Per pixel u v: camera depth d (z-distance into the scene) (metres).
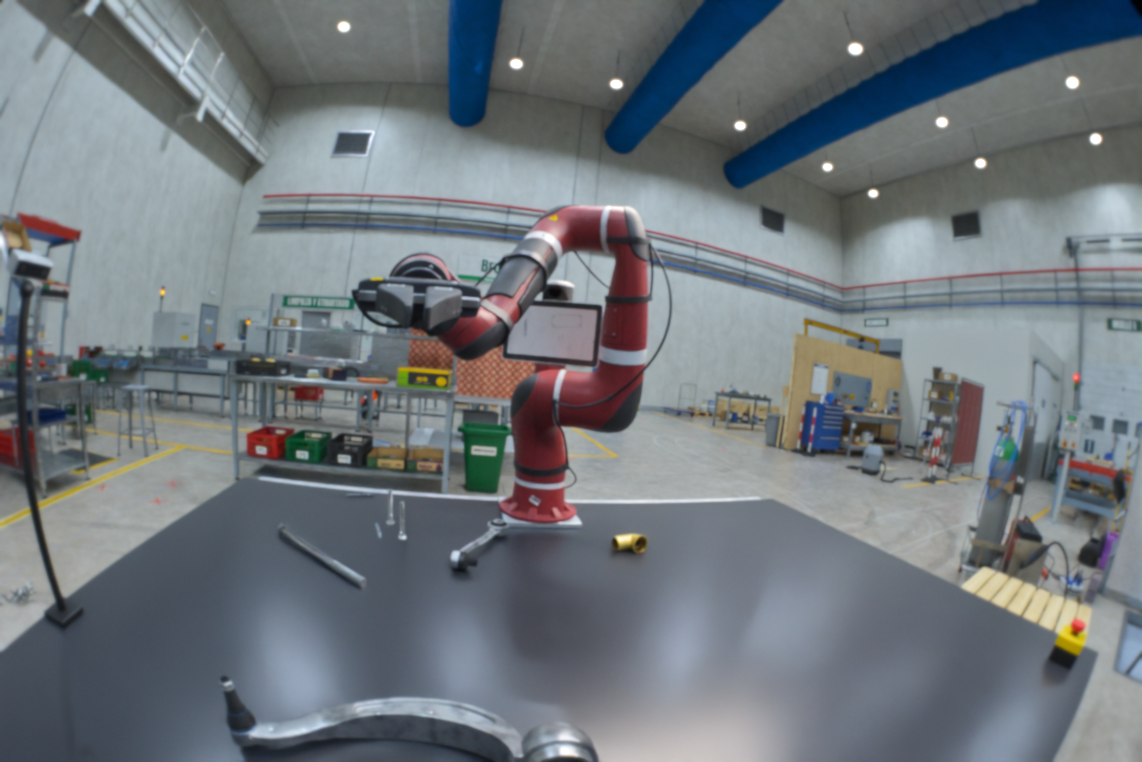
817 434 6.994
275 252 9.862
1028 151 5.426
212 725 0.257
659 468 5.116
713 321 13.167
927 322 10.518
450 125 10.589
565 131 11.386
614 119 10.705
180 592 0.455
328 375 3.192
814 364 7.325
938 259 9.831
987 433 5.703
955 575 1.996
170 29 3.454
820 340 7.329
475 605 0.664
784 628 0.622
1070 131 3.580
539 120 11.163
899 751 0.285
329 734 0.306
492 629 0.600
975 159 7.509
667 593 0.762
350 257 10.436
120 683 0.226
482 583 0.743
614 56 8.722
